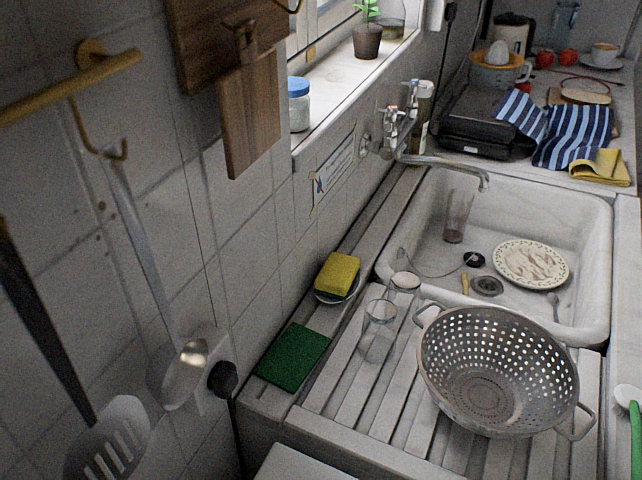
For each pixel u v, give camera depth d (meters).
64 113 0.385
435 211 1.474
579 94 1.657
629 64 1.957
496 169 1.367
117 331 0.511
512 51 1.707
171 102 0.492
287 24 0.626
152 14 0.439
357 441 0.765
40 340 0.356
